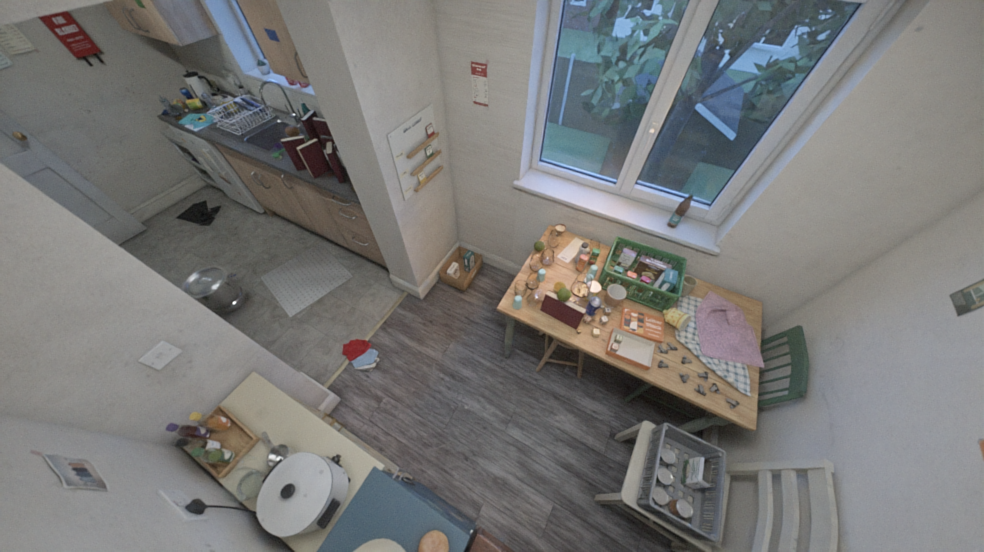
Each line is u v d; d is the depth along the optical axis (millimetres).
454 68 1712
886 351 1158
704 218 1774
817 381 1392
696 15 1220
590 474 1920
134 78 2828
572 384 2244
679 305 1759
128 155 2987
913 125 1054
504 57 1543
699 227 1787
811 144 1215
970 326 949
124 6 2298
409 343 2438
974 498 787
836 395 1274
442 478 1911
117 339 969
